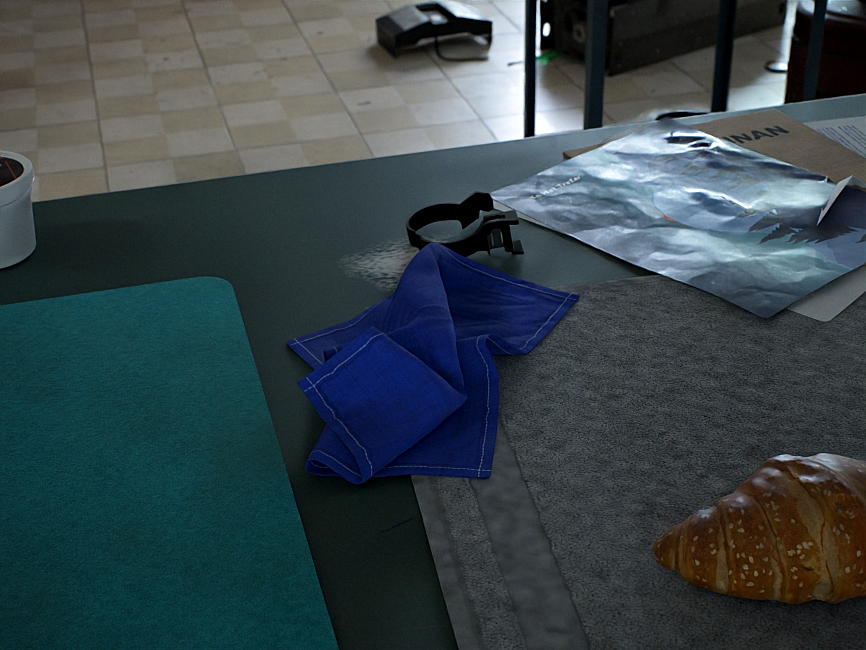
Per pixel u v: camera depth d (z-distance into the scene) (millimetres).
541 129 3271
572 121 3309
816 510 645
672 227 1014
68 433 804
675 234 1004
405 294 869
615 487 743
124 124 3366
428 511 729
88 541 717
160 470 770
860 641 637
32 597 680
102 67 3732
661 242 996
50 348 889
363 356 795
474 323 897
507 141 1175
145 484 759
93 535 721
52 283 972
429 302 854
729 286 927
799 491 656
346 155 3164
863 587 647
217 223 1050
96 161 3171
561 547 701
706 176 1089
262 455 780
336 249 1007
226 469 769
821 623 648
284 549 707
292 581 685
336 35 3919
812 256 961
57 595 681
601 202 1058
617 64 3563
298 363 870
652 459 765
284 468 768
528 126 2803
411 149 3185
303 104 3453
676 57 3686
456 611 662
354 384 801
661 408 809
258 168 3112
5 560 705
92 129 3343
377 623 661
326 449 764
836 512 642
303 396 837
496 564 691
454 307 917
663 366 849
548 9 3735
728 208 1031
